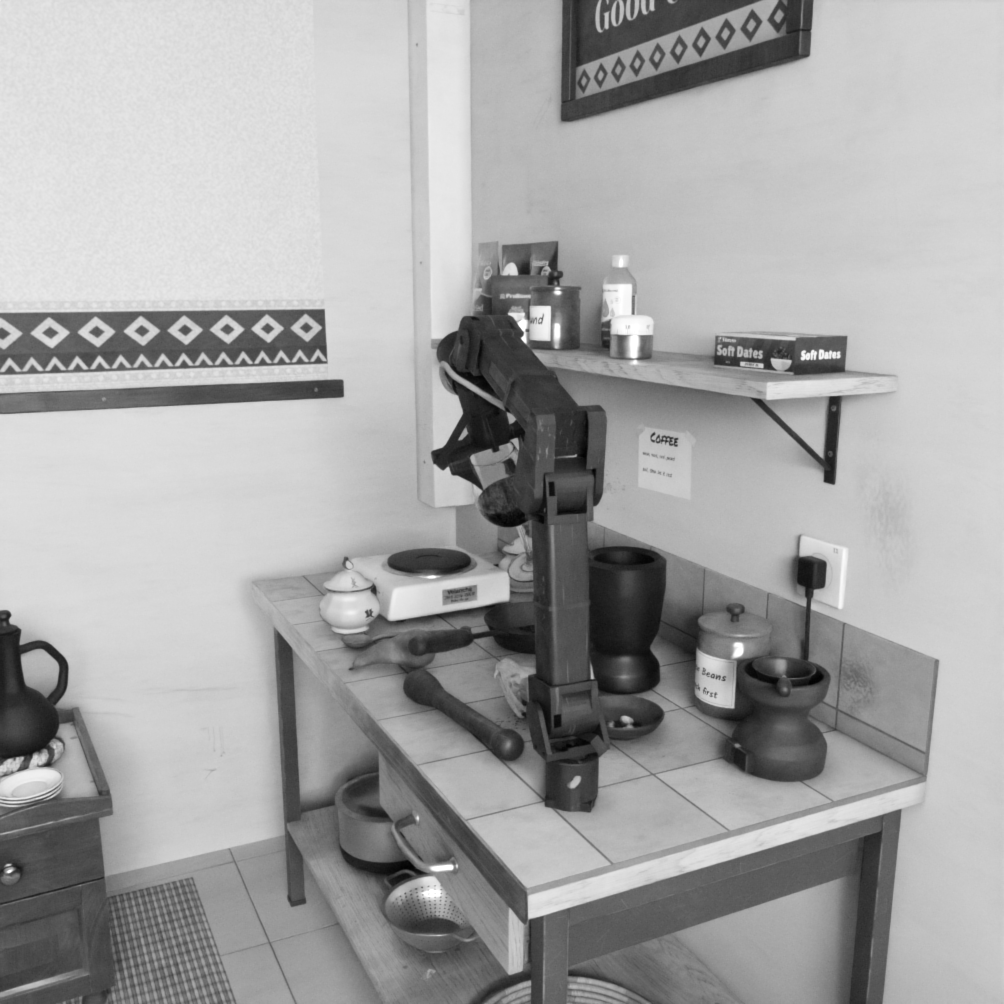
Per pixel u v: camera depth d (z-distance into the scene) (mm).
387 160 2265
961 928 1238
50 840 1715
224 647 2333
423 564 1893
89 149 2001
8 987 1739
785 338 1241
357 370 2334
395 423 2401
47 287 2017
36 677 2167
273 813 2472
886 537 1281
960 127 1126
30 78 1932
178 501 2220
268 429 2273
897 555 1268
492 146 2140
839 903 1426
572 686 1163
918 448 1222
